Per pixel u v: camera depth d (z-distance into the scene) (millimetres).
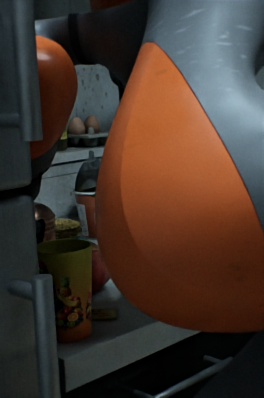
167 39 506
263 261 442
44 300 725
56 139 915
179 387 1033
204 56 486
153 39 519
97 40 896
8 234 758
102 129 1854
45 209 1229
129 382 1019
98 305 1103
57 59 834
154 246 452
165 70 491
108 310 1062
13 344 777
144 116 481
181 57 490
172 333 1046
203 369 1141
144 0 848
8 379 776
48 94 833
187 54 490
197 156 453
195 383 1060
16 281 760
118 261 474
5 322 766
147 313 494
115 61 870
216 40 492
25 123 693
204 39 493
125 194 466
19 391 789
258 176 442
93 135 1681
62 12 1725
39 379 745
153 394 1059
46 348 734
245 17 505
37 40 846
